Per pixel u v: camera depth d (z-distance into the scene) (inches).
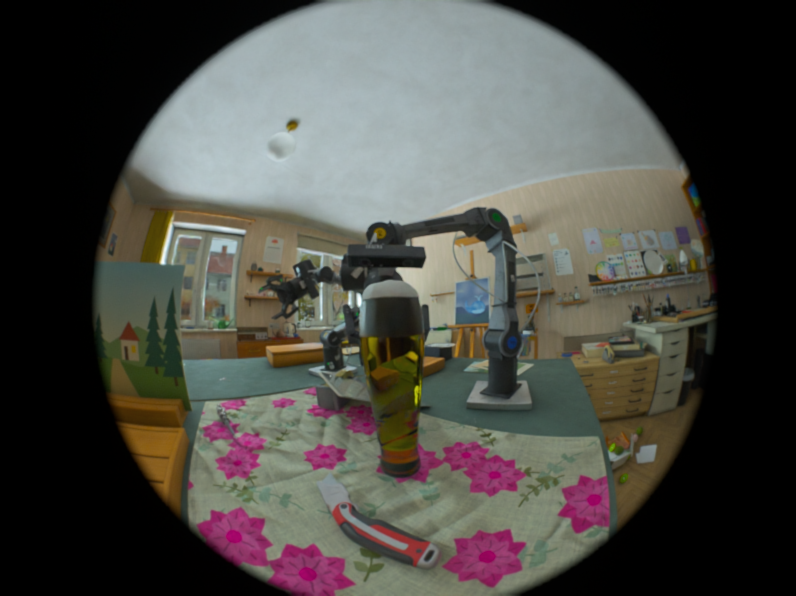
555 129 33.22
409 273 119.68
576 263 57.17
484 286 70.68
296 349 31.22
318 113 34.59
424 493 5.40
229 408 10.24
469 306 73.17
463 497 4.81
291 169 57.23
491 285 84.82
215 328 66.77
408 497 5.19
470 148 54.67
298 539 2.02
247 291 75.09
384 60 19.58
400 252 11.14
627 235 37.56
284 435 9.09
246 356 63.22
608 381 29.16
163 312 6.35
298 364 30.28
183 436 3.55
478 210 14.66
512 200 75.82
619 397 25.09
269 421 10.38
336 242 123.53
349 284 13.61
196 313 58.17
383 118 41.50
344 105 33.91
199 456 3.51
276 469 5.66
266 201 73.05
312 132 41.86
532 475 4.87
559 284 62.91
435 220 14.86
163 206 31.09
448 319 100.15
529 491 3.98
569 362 19.25
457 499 4.76
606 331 46.84
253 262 81.45
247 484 3.75
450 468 6.97
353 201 90.47
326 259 127.12
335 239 125.14
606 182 39.97
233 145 32.19
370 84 27.56
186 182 32.44
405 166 67.06
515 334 13.86
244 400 12.67
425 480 6.28
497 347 14.34
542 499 3.22
